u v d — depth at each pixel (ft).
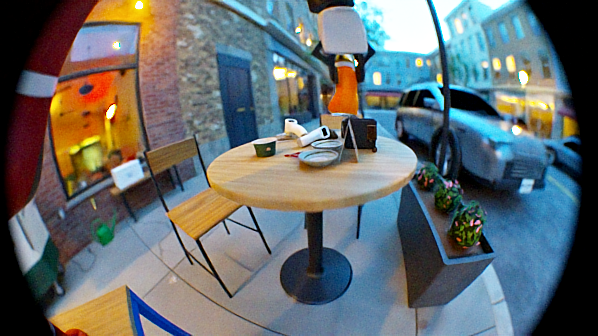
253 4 10.905
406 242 2.627
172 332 0.715
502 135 2.181
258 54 13.416
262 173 1.237
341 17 0.735
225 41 9.258
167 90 6.254
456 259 1.050
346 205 0.836
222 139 10.579
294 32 21.784
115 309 0.342
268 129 16.335
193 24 6.324
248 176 1.209
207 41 7.802
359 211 3.279
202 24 6.924
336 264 2.801
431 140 6.460
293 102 40.895
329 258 2.969
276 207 0.880
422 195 2.576
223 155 1.965
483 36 13.740
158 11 3.848
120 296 0.449
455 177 4.312
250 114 13.411
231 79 10.636
